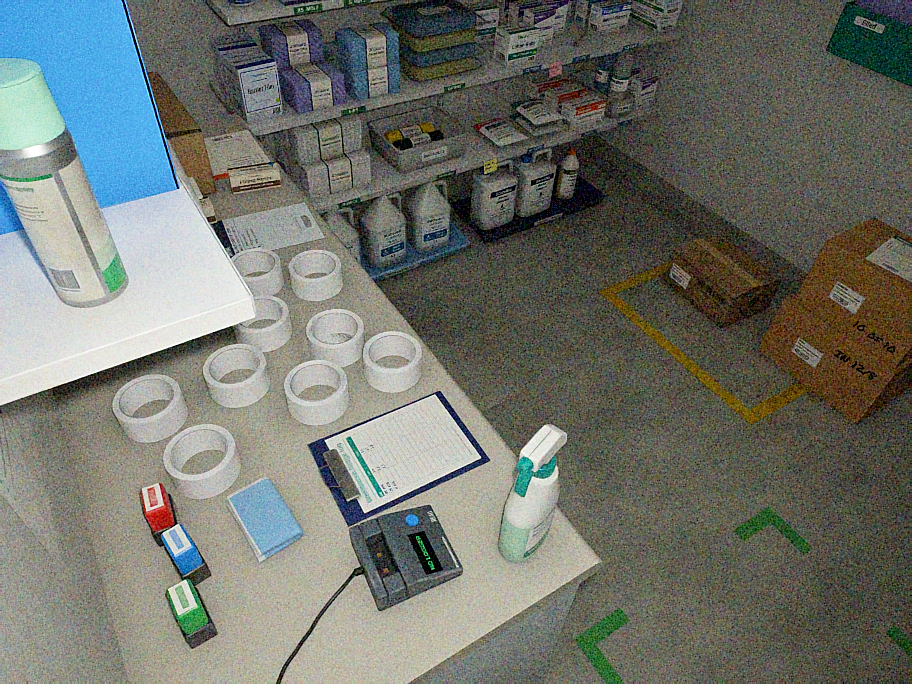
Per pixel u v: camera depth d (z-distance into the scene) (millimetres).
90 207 452
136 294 504
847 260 2087
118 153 558
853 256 2068
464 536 935
